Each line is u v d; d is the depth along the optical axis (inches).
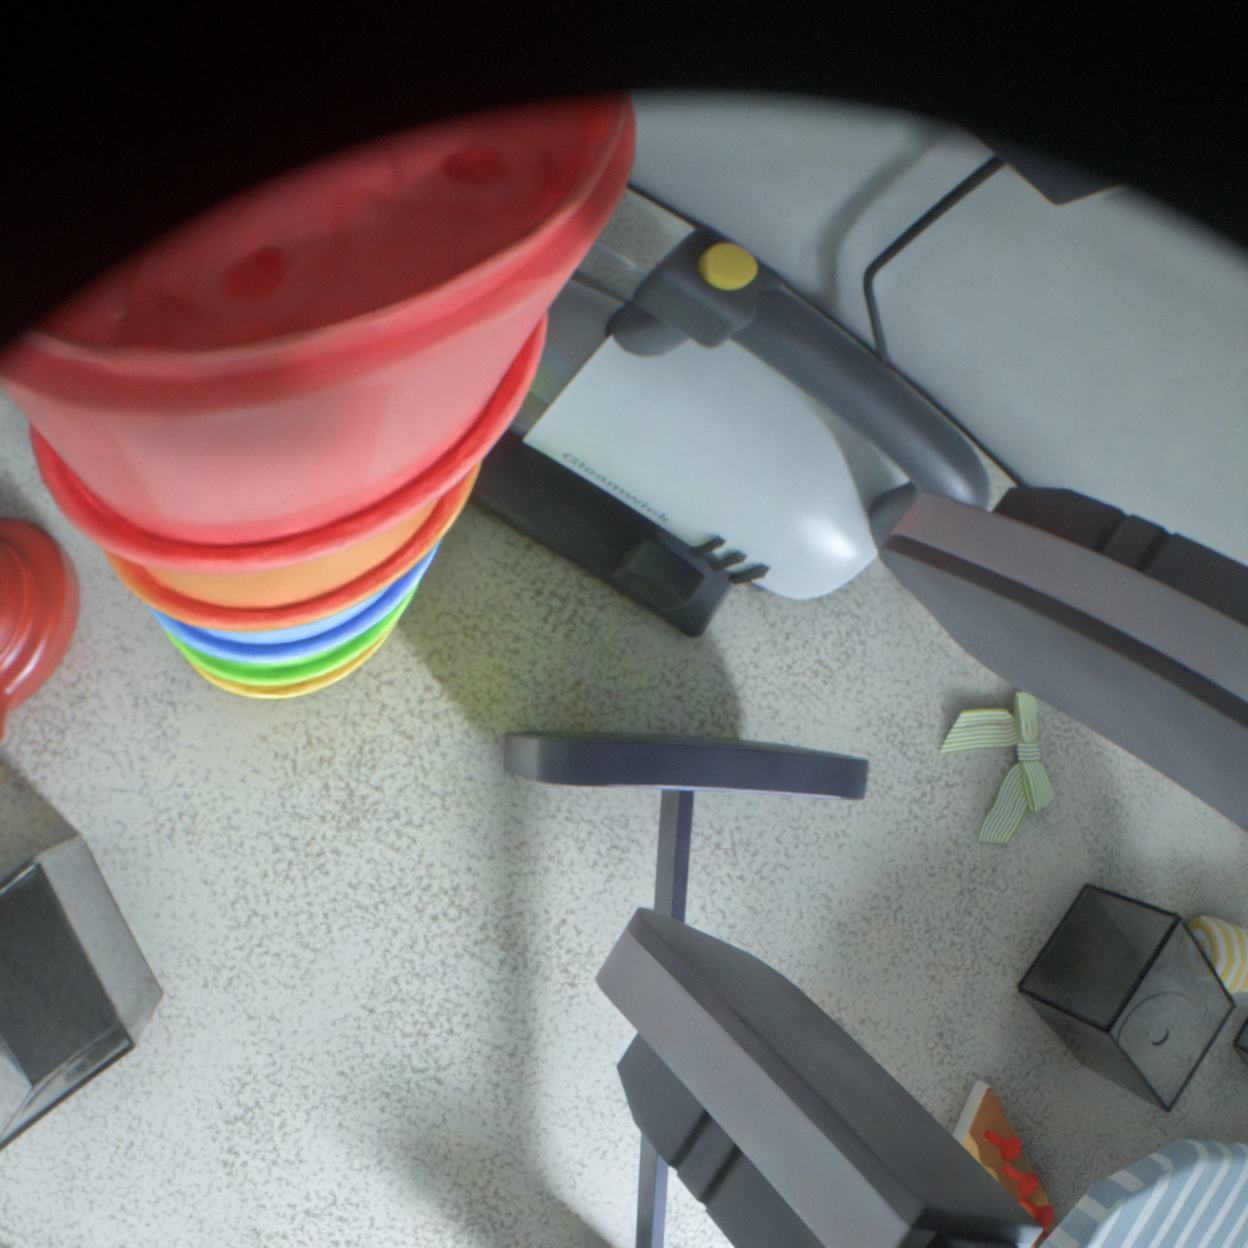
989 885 19.32
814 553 11.92
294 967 15.21
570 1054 17.72
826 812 17.42
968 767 17.99
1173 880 21.04
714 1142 3.01
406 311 2.02
